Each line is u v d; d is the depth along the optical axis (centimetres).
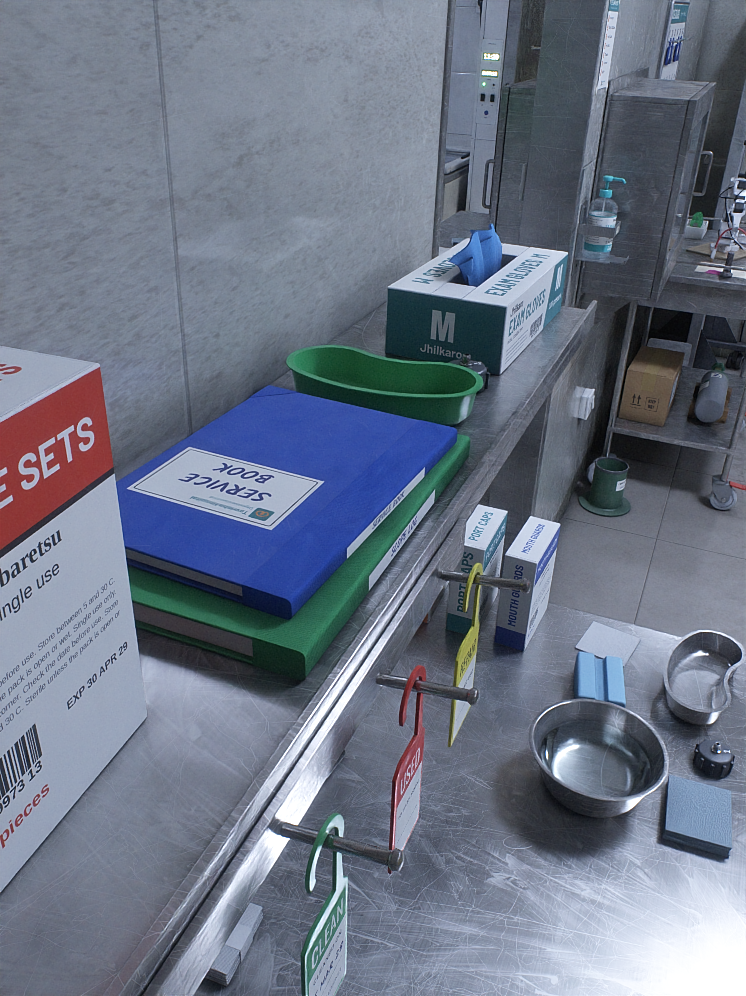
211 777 40.9
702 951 84.5
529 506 247.4
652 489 342.0
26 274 51.3
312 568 50.0
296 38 73.4
